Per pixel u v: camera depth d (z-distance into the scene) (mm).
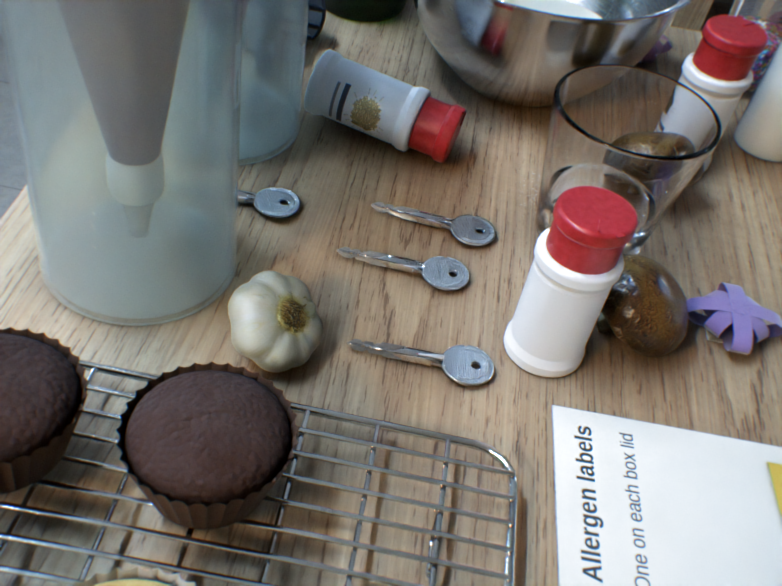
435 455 406
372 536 393
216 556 377
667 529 416
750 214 599
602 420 456
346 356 464
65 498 387
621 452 443
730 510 429
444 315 494
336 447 423
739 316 501
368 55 675
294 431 369
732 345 492
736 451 454
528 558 397
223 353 454
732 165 637
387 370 461
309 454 397
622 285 469
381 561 386
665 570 401
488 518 387
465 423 444
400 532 397
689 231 578
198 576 353
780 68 608
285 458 359
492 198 574
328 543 388
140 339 453
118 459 403
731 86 571
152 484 341
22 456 341
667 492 431
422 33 709
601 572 396
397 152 595
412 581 381
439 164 592
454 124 565
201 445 344
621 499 424
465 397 455
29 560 366
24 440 343
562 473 429
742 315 501
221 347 456
